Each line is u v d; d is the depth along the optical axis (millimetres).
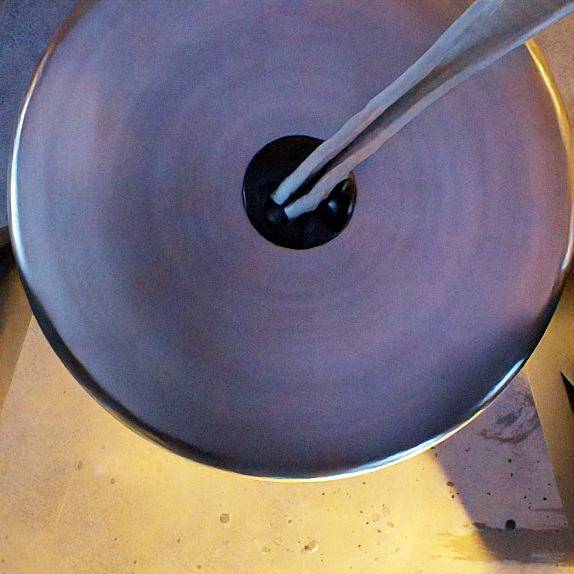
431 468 374
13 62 365
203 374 119
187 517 368
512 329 121
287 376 120
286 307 120
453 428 121
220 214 119
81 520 366
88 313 118
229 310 119
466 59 114
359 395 120
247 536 370
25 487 365
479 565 375
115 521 367
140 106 119
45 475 365
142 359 119
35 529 365
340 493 372
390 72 120
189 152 119
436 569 374
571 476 129
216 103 119
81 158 118
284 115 120
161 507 368
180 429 119
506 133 121
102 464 367
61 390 366
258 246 119
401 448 120
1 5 365
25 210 118
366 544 372
